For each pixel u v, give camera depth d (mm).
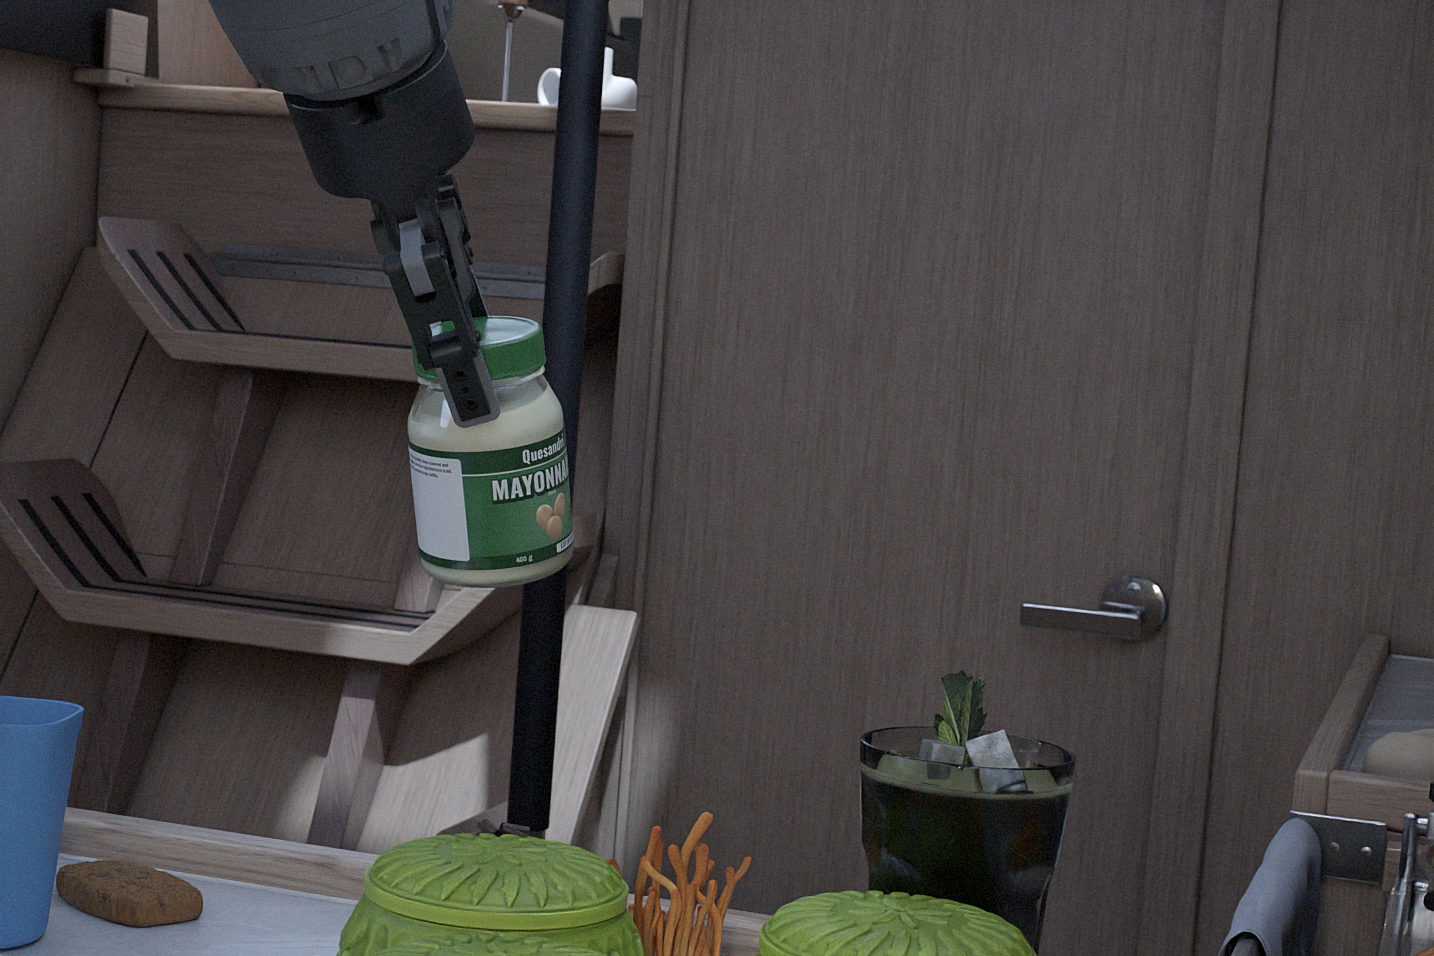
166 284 2777
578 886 934
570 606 2565
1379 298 2361
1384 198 2355
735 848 2589
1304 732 2403
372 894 938
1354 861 1589
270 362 2672
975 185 2475
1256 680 2415
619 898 947
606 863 968
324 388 2786
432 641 2427
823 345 2532
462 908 914
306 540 2681
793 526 2552
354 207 2893
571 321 2185
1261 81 2376
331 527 2683
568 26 2169
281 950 1075
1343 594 2385
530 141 2821
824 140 2520
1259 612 2410
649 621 2605
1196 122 2406
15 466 2639
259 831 2502
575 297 2184
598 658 2525
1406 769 1672
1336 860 1592
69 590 2551
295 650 2474
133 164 2979
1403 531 2365
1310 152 2373
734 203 2553
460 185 2850
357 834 2465
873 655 2533
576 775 2460
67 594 2550
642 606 2599
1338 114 2364
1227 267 2395
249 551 2689
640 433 2596
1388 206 2354
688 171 2566
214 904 1142
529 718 2212
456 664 2557
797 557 2552
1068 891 2484
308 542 2679
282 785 2525
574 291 2183
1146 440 2437
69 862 1199
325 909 1148
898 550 2519
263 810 2514
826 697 2550
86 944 1061
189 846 1187
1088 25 2433
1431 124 2338
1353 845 1588
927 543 2509
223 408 2714
